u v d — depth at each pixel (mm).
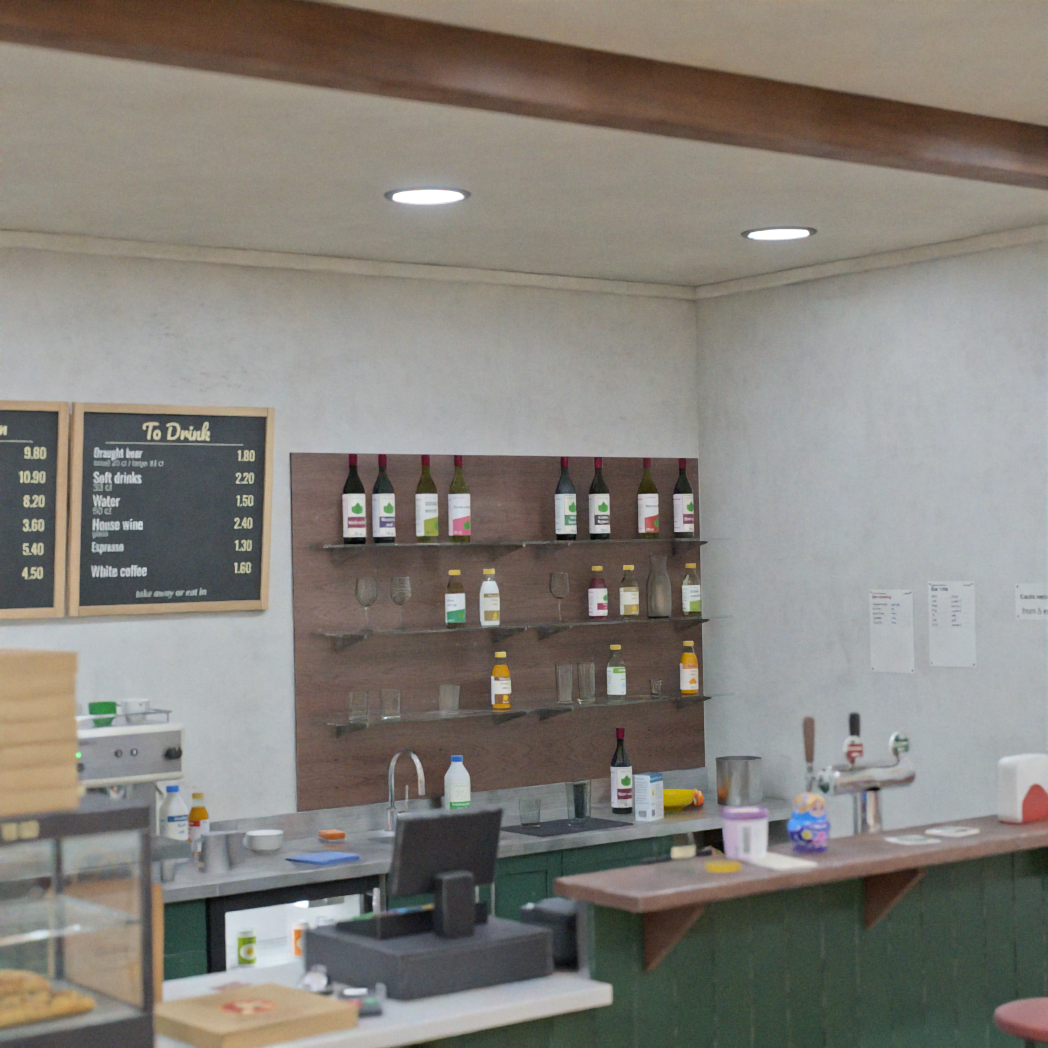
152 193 5659
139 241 6480
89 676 6390
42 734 3713
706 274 7587
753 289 7672
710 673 7931
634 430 7777
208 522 6604
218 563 6638
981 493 6823
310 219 6153
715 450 7896
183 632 6593
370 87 3876
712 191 5820
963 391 6882
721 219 6321
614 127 4292
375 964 4361
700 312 7960
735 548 7809
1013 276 6705
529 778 7400
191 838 6444
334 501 6925
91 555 6364
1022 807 5228
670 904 4343
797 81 4464
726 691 7857
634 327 7790
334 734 6902
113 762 5867
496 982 4429
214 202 5823
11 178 5394
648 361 7828
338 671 6918
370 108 4641
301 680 6828
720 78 4339
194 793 6462
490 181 5587
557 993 4349
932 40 4126
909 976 5086
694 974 4652
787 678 7584
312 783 6844
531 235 6558
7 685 3679
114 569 6415
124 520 6423
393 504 6904
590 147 5145
